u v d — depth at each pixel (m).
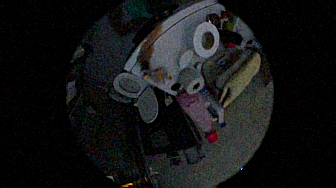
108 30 0.365
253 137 0.151
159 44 0.195
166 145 0.475
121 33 0.494
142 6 0.298
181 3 0.347
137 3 0.238
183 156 0.429
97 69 0.646
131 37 0.601
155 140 0.552
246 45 0.261
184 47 0.230
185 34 0.186
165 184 0.309
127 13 0.311
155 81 0.287
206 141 0.386
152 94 0.745
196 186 0.174
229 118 0.344
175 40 0.198
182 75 0.304
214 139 0.216
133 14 0.352
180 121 0.494
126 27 0.463
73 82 0.243
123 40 0.581
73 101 0.350
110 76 0.860
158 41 0.185
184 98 0.382
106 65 0.700
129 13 0.319
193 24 0.149
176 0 0.302
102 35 0.364
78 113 0.434
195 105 0.336
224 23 0.132
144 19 0.463
